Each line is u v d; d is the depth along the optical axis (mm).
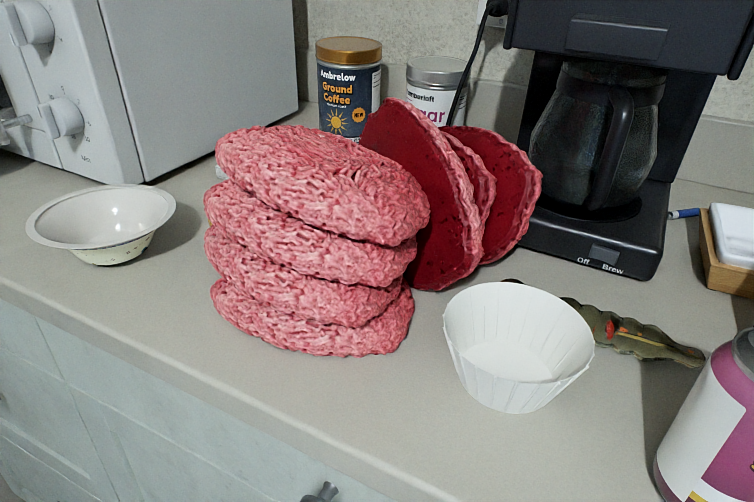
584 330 385
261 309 421
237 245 420
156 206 533
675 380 411
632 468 344
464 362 358
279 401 379
